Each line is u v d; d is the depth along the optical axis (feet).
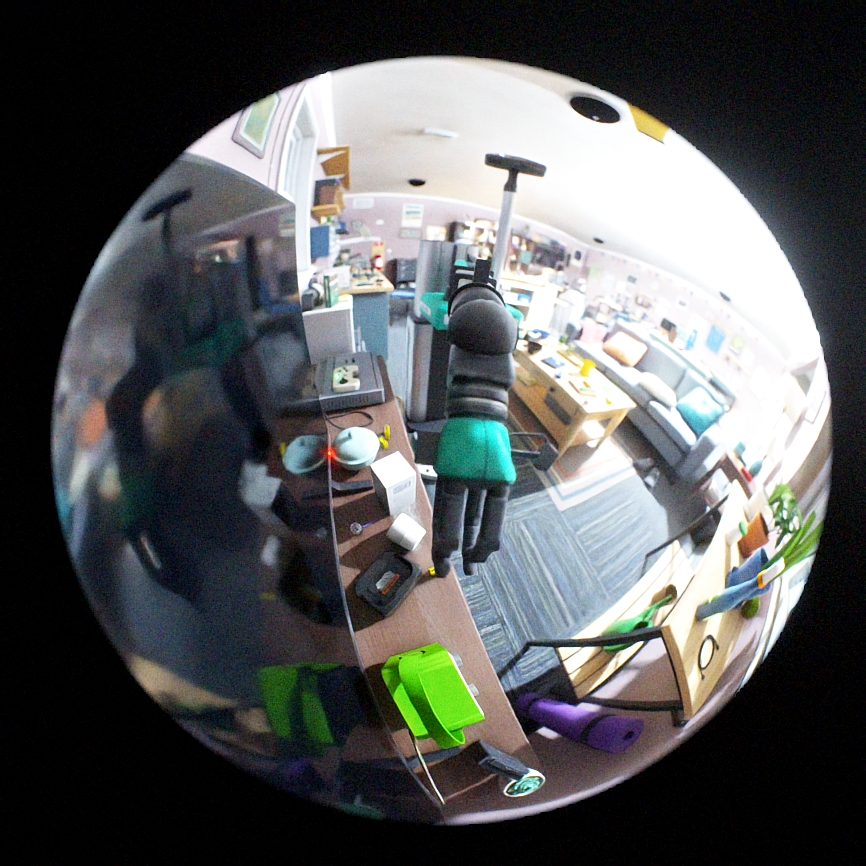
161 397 0.186
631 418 5.703
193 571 0.192
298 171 1.864
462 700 0.553
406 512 1.774
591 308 19.194
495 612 2.696
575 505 4.074
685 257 4.925
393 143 3.180
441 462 0.628
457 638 1.152
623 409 4.131
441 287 2.804
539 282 8.836
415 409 4.264
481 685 0.912
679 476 4.240
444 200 11.422
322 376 2.630
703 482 3.669
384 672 0.635
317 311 3.021
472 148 3.479
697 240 2.678
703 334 9.061
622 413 4.439
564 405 4.357
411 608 1.274
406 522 1.510
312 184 2.560
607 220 6.743
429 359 3.568
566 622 2.536
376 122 1.741
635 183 2.156
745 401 6.707
